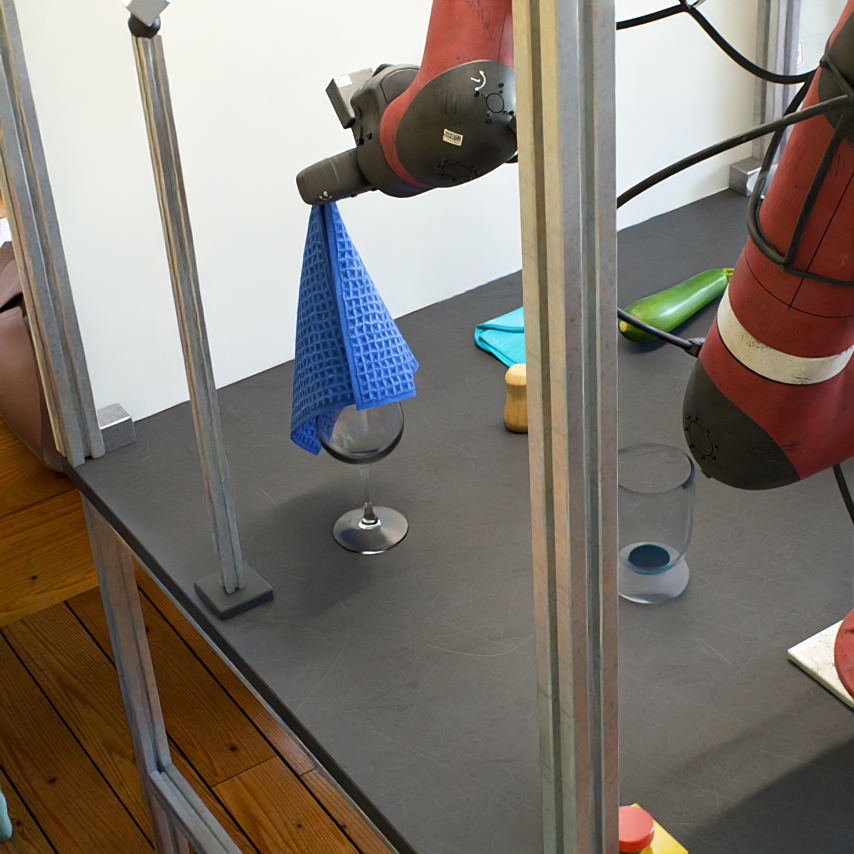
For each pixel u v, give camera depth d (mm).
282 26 2002
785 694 1700
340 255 1746
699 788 1610
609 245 1036
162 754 2338
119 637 2209
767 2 2378
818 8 3179
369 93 1541
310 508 1976
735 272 1372
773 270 1315
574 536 1134
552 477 1136
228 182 2055
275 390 2169
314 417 1938
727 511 1929
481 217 2290
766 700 1695
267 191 2090
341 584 1868
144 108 1559
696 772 1626
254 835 2533
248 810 2572
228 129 2023
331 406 1776
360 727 1697
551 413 1092
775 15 2368
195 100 1983
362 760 1662
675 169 1238
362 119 1568
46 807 2599
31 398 2146
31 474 2207
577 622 1175
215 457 1763
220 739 2690
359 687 1742
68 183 1942
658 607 1811
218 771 2637
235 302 2136
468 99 1432
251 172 2066
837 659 1704
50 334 1966
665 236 2415
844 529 1893
